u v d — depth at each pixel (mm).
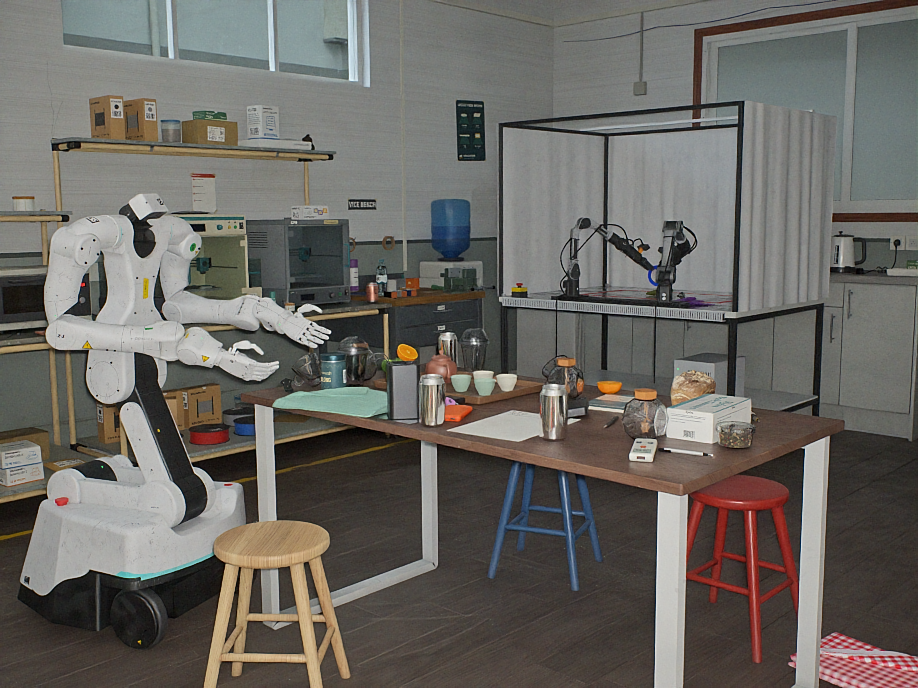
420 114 6513
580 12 7274
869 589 3272
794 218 5052
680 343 6319
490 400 2725
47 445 4482
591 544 3742
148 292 2997
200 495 3018
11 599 3248
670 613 1977
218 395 5236
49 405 4836
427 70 6526
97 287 4966
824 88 6142
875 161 5940
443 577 3413
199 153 5008
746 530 2787
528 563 3543
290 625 3022
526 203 5849
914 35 5715
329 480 4682
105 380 2955
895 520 4003
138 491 2957
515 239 5789
